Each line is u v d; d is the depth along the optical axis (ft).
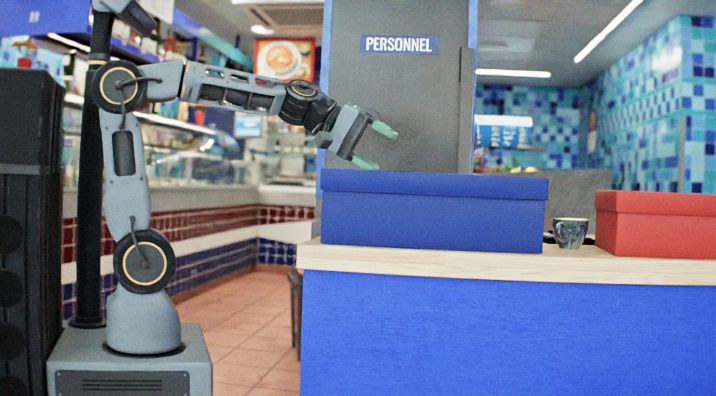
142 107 15.559
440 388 3.043
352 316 3.101
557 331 2.975
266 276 19.499
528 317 2.994
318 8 15.683
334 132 3.681
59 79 19.124
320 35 20.011
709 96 14.578
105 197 3.210
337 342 3.109
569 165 27.260
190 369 3.172
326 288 3.119
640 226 3.027
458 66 4.902
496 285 3.016
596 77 24.000
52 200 3.211
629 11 14.984
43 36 11.535
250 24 18.754
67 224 9.406
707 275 2.851
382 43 4.970
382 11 4.965
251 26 18.968
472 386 3.023
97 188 3.746
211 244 16.140
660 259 2.931
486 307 3.021
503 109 27.651
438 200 3.130
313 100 3.668
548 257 2.959
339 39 5.014
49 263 3.145
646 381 2.913
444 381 3.041
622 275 2.908
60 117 3.363
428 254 3.026
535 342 2.988
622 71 20.200
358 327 3.097
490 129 27.454
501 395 3.004
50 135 3.063
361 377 3.092
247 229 19.241
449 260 3.013
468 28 4.884
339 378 3.106
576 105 27.246
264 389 8.696
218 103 3.583
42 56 18.037
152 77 3.276
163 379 3.115
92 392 2.976
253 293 16.396
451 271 3.012
